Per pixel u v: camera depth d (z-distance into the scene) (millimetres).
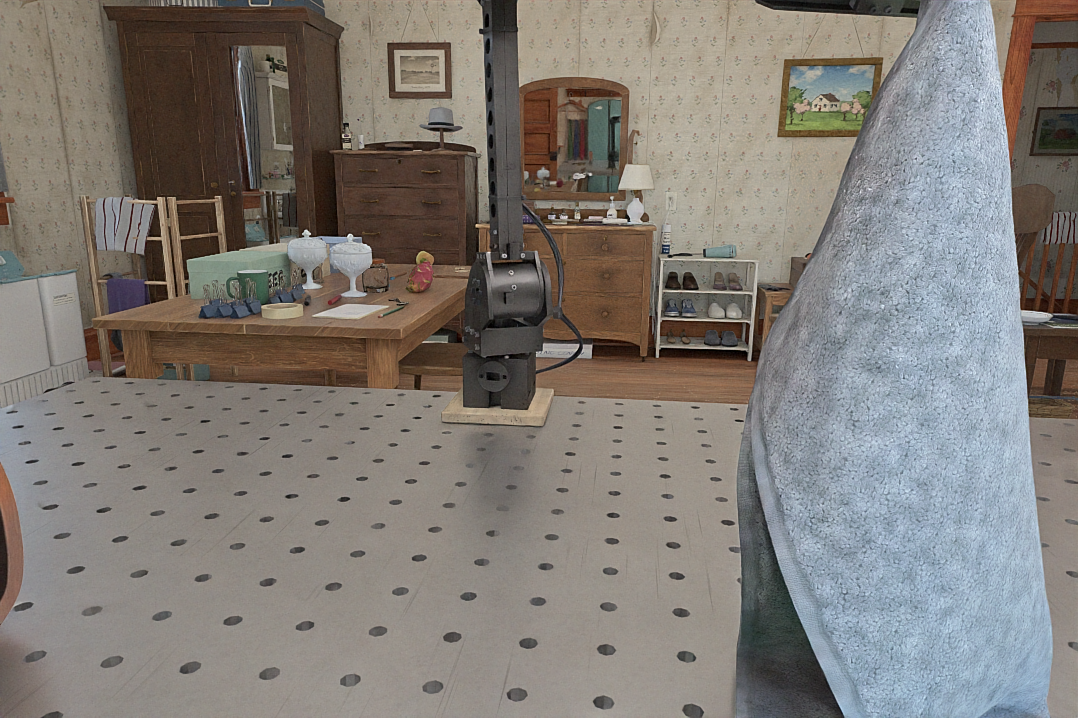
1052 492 758
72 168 4377
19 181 4008
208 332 1899
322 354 1945
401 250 4760
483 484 758
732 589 569
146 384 1112
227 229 4751
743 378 4369
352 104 5069
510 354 968
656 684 461
